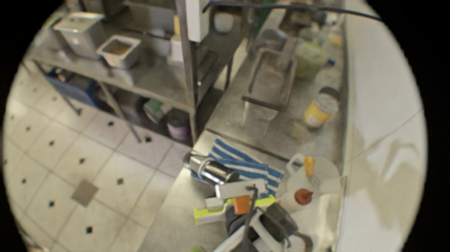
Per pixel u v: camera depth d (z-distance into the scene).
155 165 1.601
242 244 0.244
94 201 1.434
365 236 0.413
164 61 0.961
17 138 1.663
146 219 1.395
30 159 1.566
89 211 1.395
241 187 0.337
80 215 1.376
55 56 0.983
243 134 0.745
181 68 0.939
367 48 0.759
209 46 1.034
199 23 0.467
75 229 1.324
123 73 0.911
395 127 0.446
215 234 0.572
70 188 1.469
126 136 1.722
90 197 1.445
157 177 1.552
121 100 1.377
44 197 1.416
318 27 1.420
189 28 0.490
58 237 1.283
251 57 0.971
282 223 0.280
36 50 1.030
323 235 0.578
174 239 0.561
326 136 0.758
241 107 0.809
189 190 0.633
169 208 0.603
